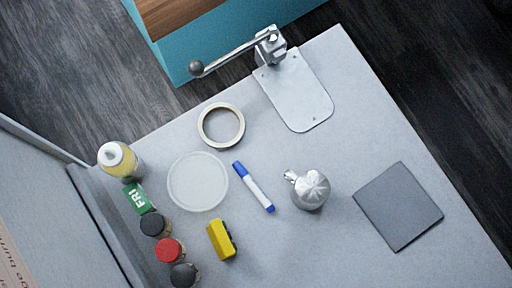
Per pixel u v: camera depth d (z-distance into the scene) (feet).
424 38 7.129
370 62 7.076
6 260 1.848
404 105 6.963
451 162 6.818
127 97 7.028
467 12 7.189
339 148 3.818
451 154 6.837
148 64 7.108
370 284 3.643
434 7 7.208
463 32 7.138
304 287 3.644
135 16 6.091
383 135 3.831
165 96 7.024
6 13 7.266
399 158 3.799
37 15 7.256
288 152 3.817
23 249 2.064
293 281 3.652
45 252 2.273
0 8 7.281
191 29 5.551
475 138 6.872
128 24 7.216
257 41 3.559
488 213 6.695
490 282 3.636
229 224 3.728
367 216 3.712
